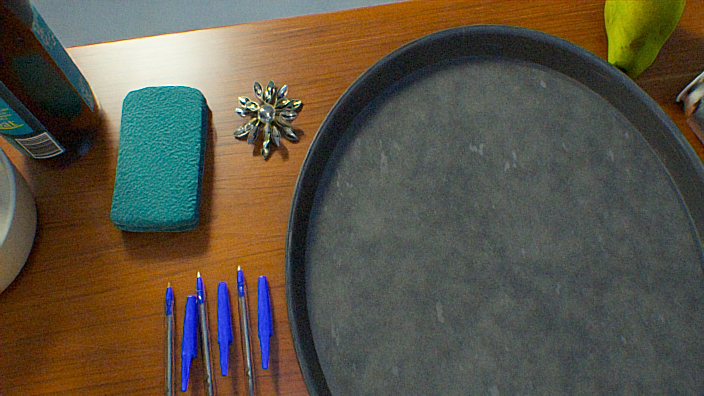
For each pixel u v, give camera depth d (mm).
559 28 484
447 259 408
